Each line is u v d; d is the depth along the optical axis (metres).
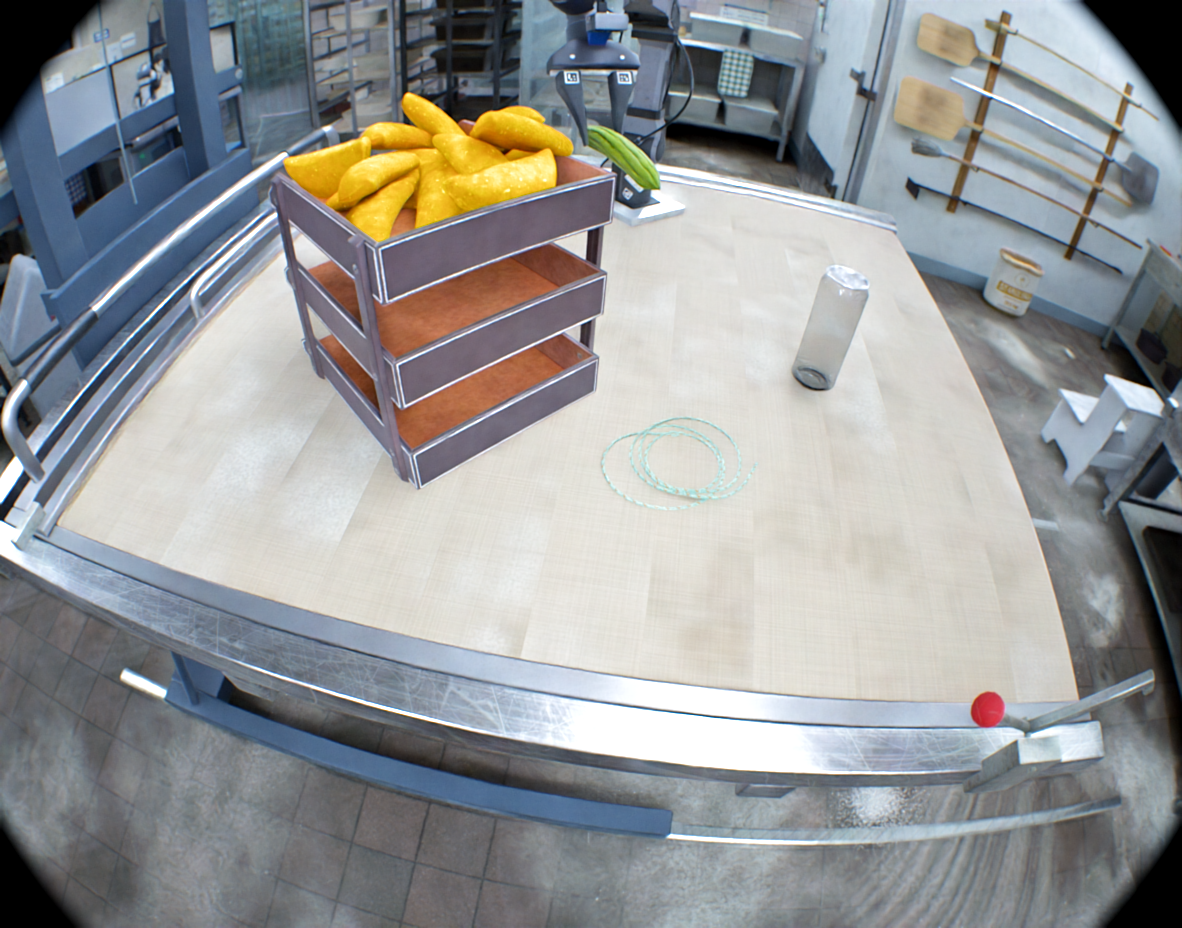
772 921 1.029
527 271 0.716
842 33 2.693
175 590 0.516
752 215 1.193
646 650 0.532
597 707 0.477
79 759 1.060
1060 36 1.789
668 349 0.831
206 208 0.848
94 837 0.931
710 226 1.128
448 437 0.615
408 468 0.620
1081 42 1.752
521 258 0.722
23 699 1.115
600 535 0.614
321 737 1.175
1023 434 2.202
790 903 1.057
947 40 2.062
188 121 0.862
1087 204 2.452
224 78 0.943
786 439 0.727
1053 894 0.962
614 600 0.565
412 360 0.518
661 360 0.812
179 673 1.119
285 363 0.769
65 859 0.856
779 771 0.444
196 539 0.567
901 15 2.064
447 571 0.573
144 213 0.863
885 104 2.474
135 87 3.009
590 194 0.536
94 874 0.863
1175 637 1.344
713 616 0.559
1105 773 1.184
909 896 1.039
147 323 0.823
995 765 0.414
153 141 3.139
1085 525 1.866
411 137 0.609
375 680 0.475
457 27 2.077
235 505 0.602
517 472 0.663
